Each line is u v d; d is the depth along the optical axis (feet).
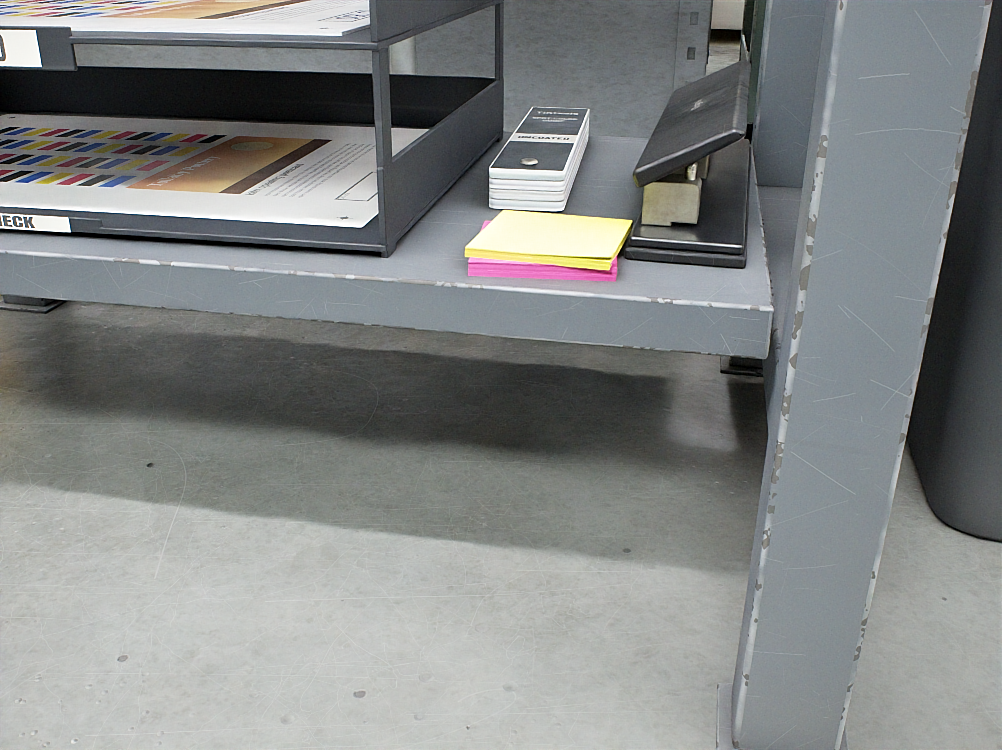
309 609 1.892
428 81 2.671
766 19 2.494
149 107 2.862
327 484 2.309
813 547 1.372
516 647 1.797
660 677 1.726
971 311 1.941
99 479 2.322
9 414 2.621
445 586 1.960
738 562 2.036
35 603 1.899
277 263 1.729
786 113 2.565
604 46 3.724
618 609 1.897
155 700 1.666
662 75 3.725
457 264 1.727
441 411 2.651
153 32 1.739
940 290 2.172
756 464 2.402
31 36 1.702
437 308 1.663
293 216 1.893
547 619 1.869
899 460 1.293
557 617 1.874
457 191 2.184
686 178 1.778
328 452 2.446
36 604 1.896
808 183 1.221
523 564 2.028
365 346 3.048
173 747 1.571
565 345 3.062
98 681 1.706
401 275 1.673
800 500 1.345
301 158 2.346
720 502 2.245
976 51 1.071
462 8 2.122
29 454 2.427
